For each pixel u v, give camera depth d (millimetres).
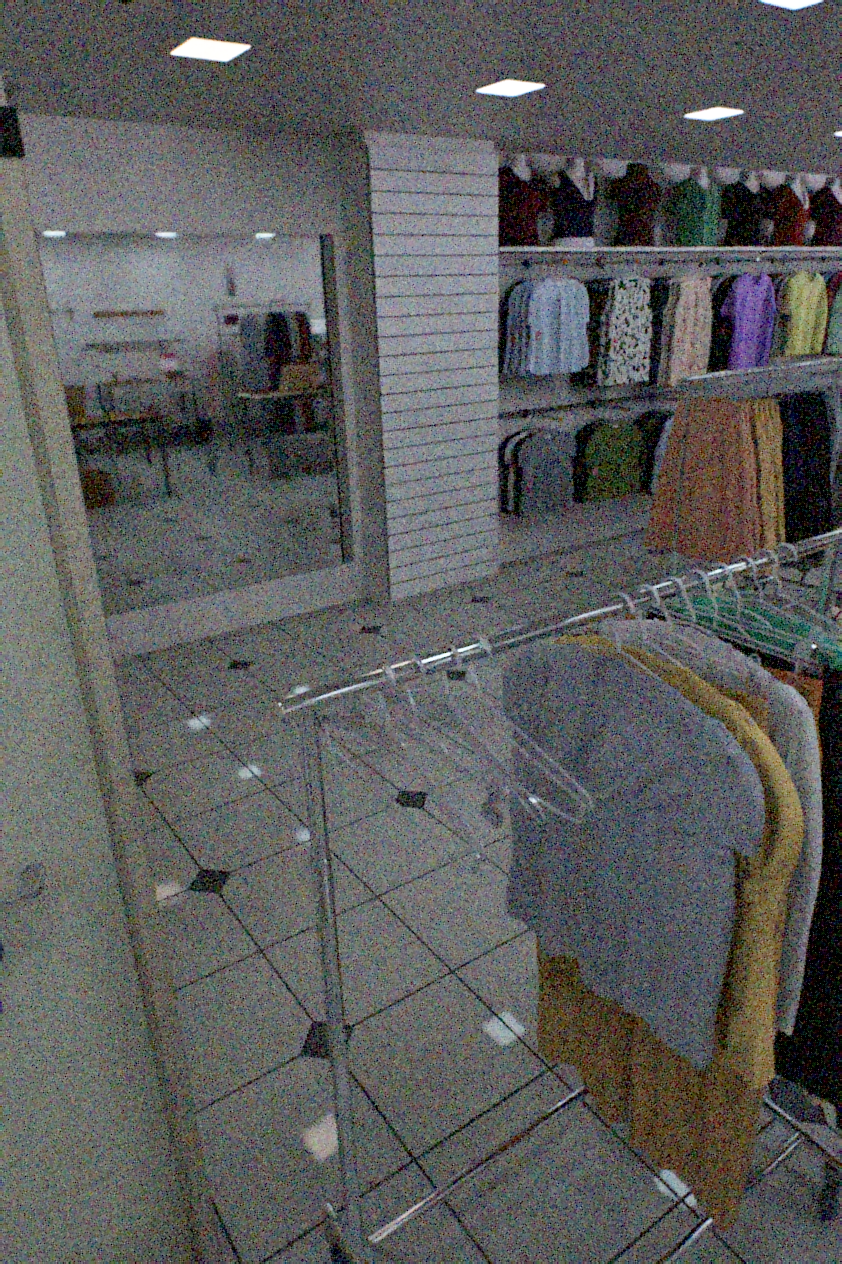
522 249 4919
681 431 4226
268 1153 1897
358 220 4461
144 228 4034
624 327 5510
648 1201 1771
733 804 1114
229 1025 2235
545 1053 1832
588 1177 1822
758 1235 1701
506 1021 2218
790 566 4725
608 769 1285
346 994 2321
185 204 4106
